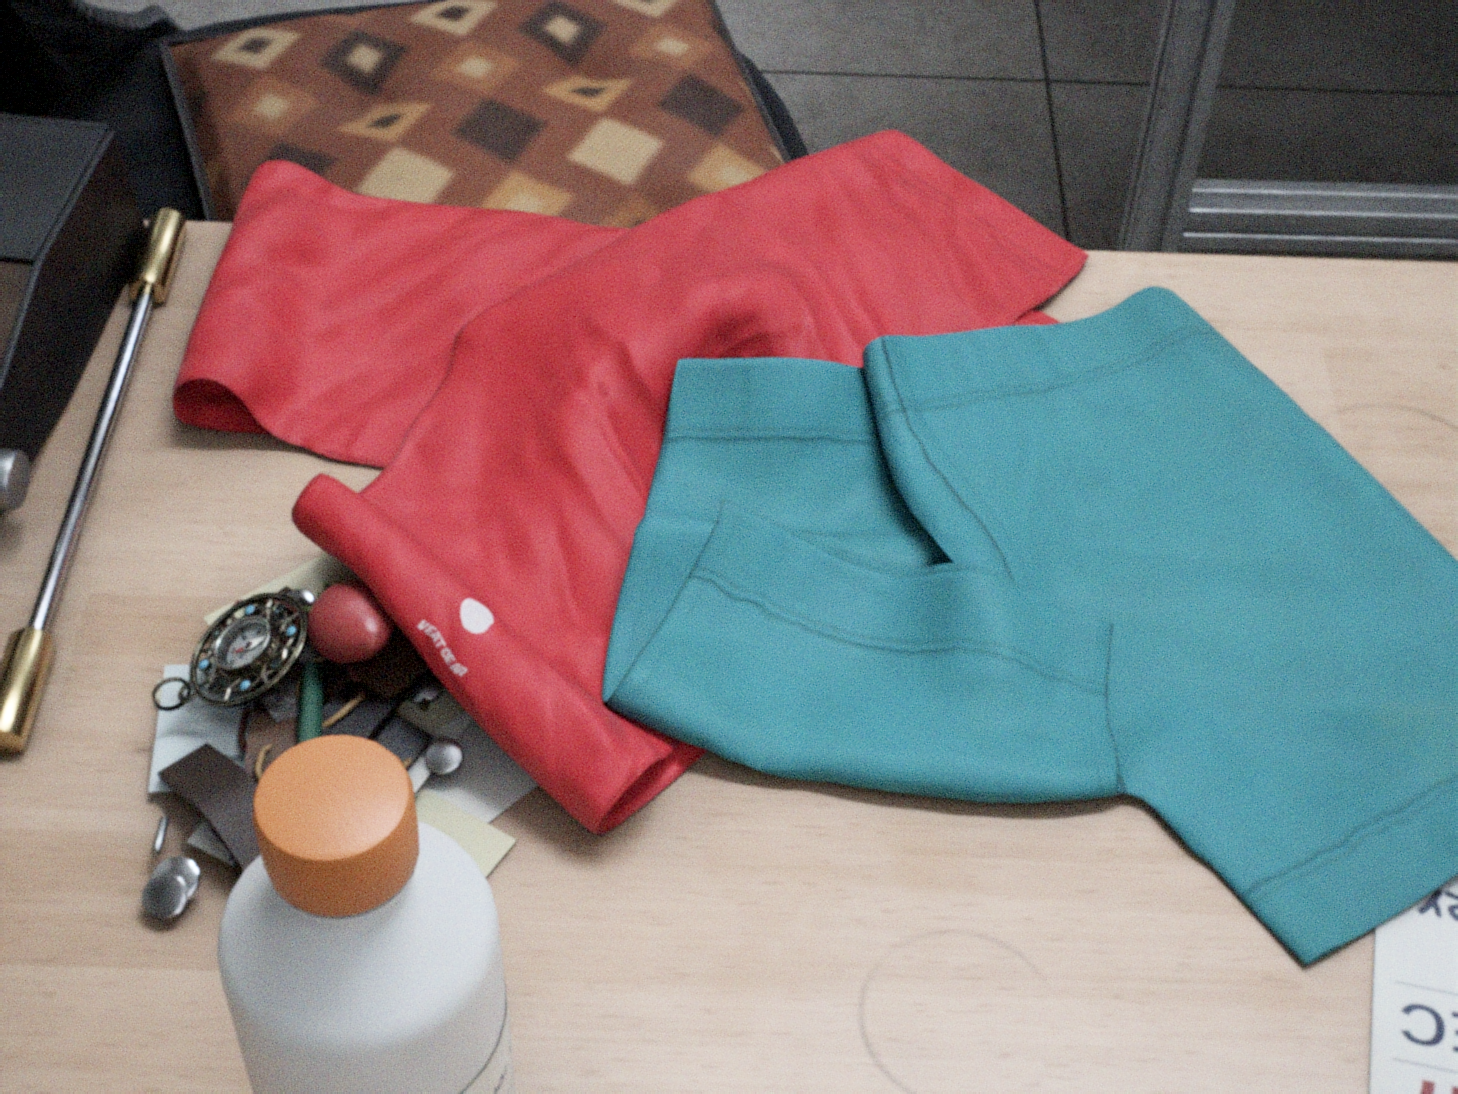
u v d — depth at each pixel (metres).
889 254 0.722
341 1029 0.426
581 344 0.674
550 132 1.189
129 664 0.622
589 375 0.662
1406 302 0.741
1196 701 0.619
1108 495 0.672
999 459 0.667
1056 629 0.623
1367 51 2.145
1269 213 1.628
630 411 0.663
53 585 0.630
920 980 0.558
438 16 1.267
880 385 0.667
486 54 1.236
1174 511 0.668
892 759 0.591
